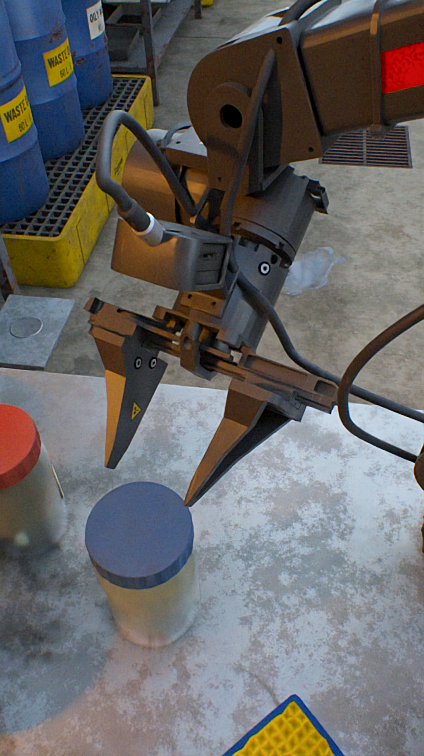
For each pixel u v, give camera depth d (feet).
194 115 1.063
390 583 1.534
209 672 1.405
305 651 1.430
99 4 8.078
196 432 1.870
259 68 0.934
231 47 0.947
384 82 0.881
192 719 1.341
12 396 1.990
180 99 10.320
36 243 6.594
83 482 1.761
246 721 1.336
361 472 1.757
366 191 8.229
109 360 1.218
